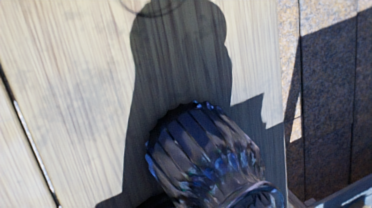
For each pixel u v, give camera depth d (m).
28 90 0.327
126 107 0.367
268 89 0.421
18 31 0.305
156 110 0.380
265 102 0.426
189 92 0.386
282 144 0.461
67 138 0.357
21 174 0.354
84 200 0.390
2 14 0.296
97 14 0.323
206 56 0.377
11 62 0.313
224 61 0.387
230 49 0.384
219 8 0.362
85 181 0.382
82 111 0.352
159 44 0.354
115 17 0.330
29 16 0.304
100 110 0.358
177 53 0.364
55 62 0.326
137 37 0.344
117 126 0.371
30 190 0.364
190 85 0.383
